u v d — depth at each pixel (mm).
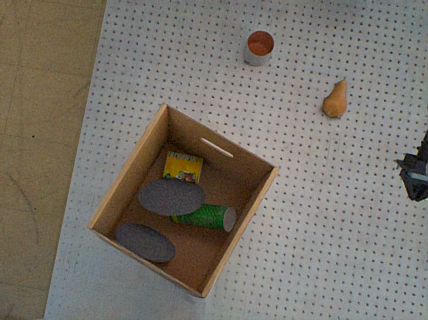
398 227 1703
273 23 1786
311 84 1760
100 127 1747
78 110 2511
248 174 1576
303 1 1794
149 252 1574
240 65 1769
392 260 1691
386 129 1741
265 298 1679
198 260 1690
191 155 1730
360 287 1682
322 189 1719
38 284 2417
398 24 1783
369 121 1744
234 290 1692
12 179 2475
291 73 1765
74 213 1714
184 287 1465
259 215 1710
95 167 1732
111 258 1697
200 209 1601
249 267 1691
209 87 1761
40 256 2432
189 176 1658
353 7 1791
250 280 1686
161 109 1404
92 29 2558
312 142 1737
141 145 1392
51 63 2539
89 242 1703
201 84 1762
